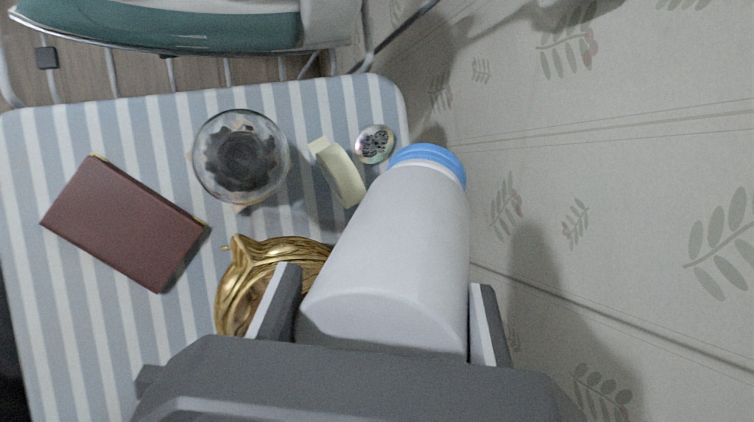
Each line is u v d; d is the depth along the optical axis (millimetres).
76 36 482
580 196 431
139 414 145
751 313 298
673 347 358
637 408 403
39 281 482
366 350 204
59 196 469
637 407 403
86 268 489
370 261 196
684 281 340
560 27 423
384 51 877
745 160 287
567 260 462
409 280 190
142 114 491
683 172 328
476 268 651
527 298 540
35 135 474
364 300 188
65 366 490
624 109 369
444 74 656
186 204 503
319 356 151
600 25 379
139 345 503
